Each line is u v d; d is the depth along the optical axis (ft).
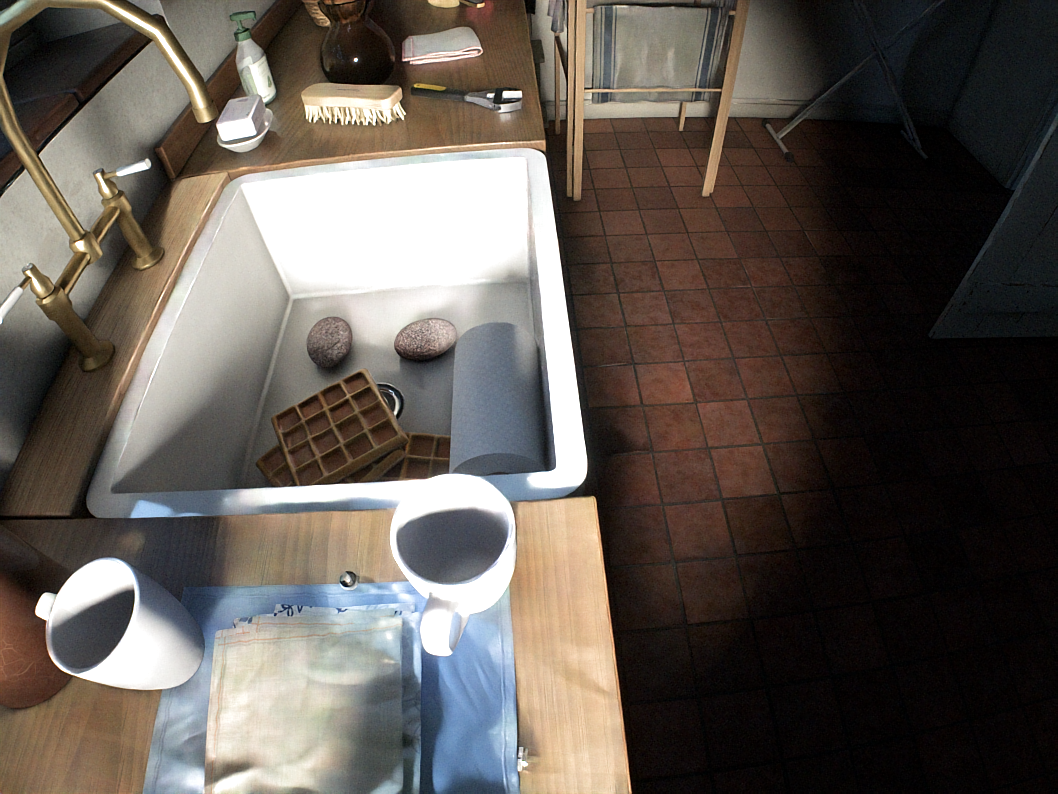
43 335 1.980
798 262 6.869
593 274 6.773
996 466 5.068
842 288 6.585
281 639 1.415
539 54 7.516
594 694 1.357
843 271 6.769
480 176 2.943
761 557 4.656
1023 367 5.812
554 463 1.912
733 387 5.726
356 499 1.731
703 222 7.360
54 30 2.639
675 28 5.889
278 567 1.566
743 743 3.809
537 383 2.627
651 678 4.120
